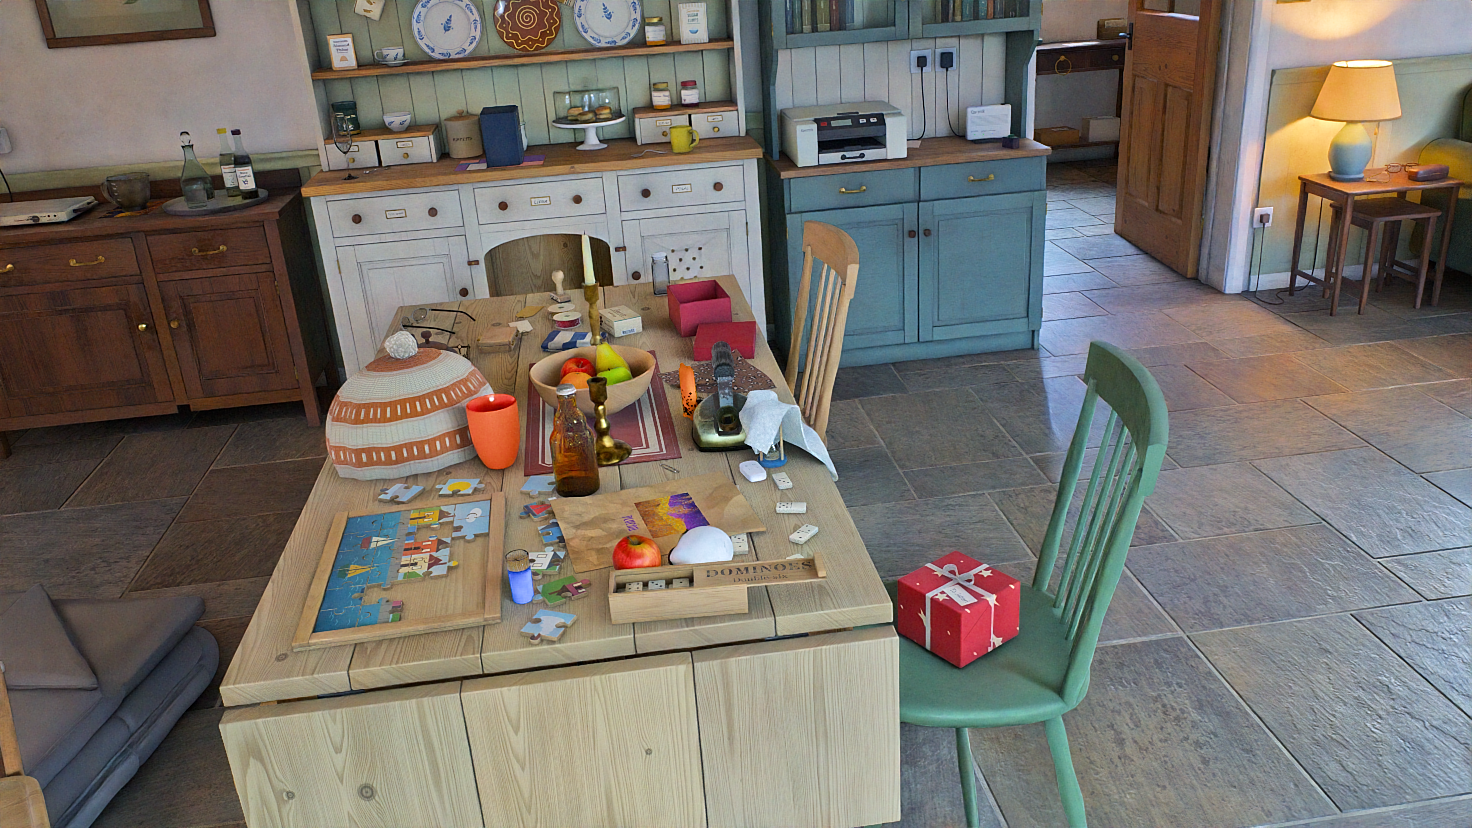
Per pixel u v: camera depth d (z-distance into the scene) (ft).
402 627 5.219
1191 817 7.308
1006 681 6.322
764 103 14.758
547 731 5.127
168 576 11.005
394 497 6.546
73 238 13.079
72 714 7.714
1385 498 10.939
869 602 5.252
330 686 5.020
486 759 5.141
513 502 6.412
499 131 13.273
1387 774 7.552
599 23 14.175
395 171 13.594
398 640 5.202
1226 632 9.113
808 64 14.755
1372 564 9.894
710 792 5.371
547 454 6.961
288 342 13.836
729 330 8.607
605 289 10.154
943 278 14.585
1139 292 17.136
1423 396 13.048
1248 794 7.464
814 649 5.151
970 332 14.898
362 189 13.093
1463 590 9.448
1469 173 15.280
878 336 14.752
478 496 6.409
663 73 14.561
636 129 14.172
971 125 14.664
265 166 14.453
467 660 5.061
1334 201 15.345
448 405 6.836
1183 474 11.650
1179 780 7.621
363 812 5.160
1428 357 14.105
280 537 11.603
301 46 13.317
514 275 15.274
